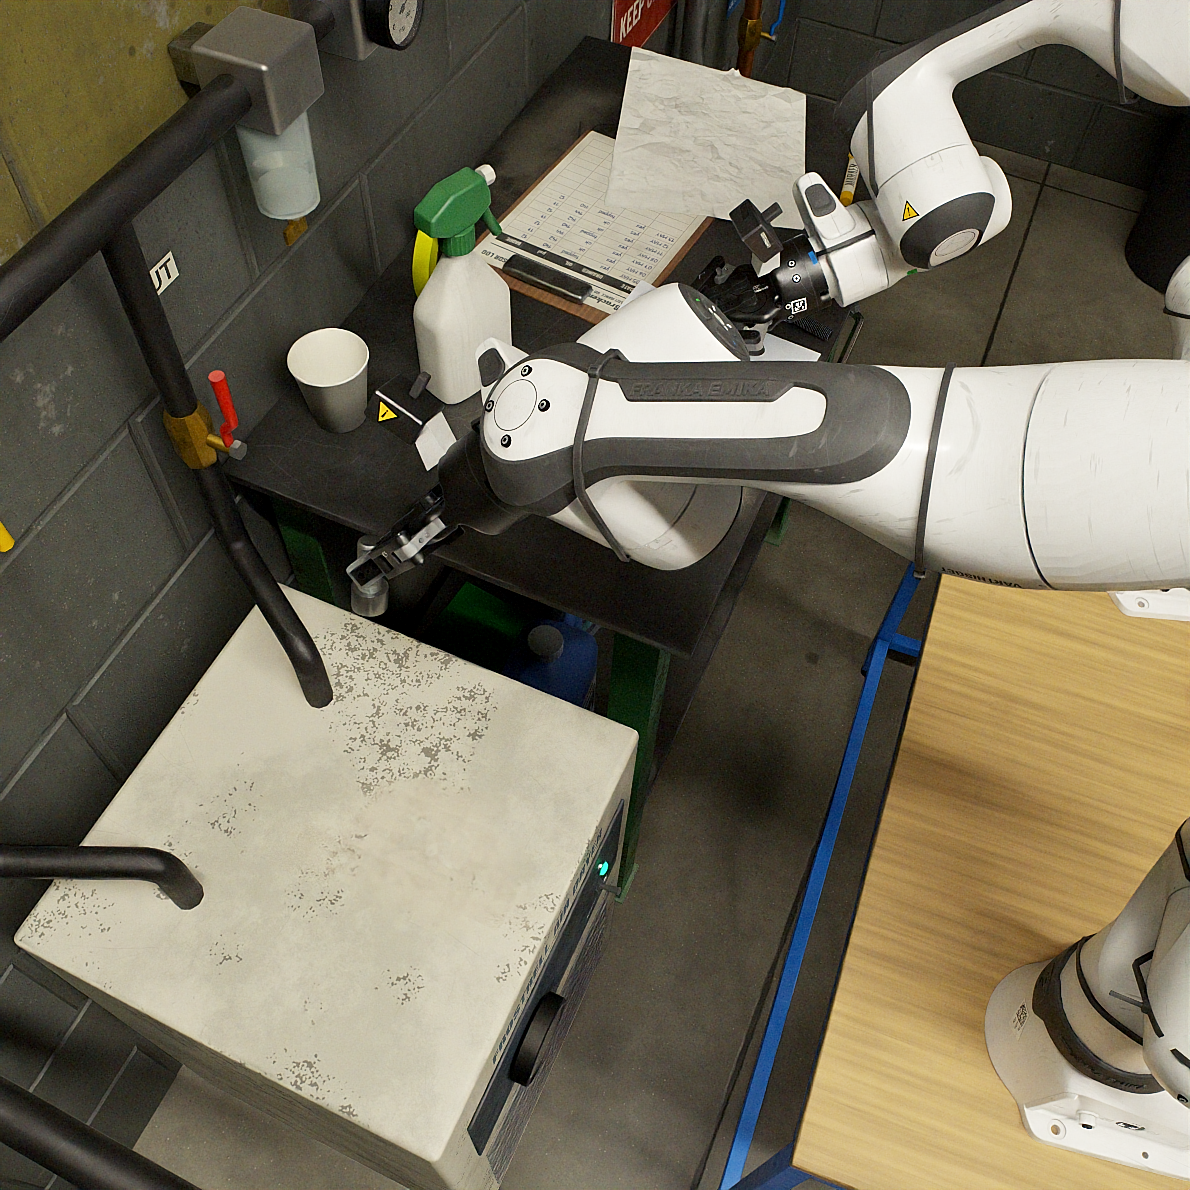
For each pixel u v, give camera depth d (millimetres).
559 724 1075
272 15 847
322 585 1336
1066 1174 939
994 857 1098
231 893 973
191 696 1080
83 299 870
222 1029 909
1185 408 457
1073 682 1212
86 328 885
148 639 1132
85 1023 1291
